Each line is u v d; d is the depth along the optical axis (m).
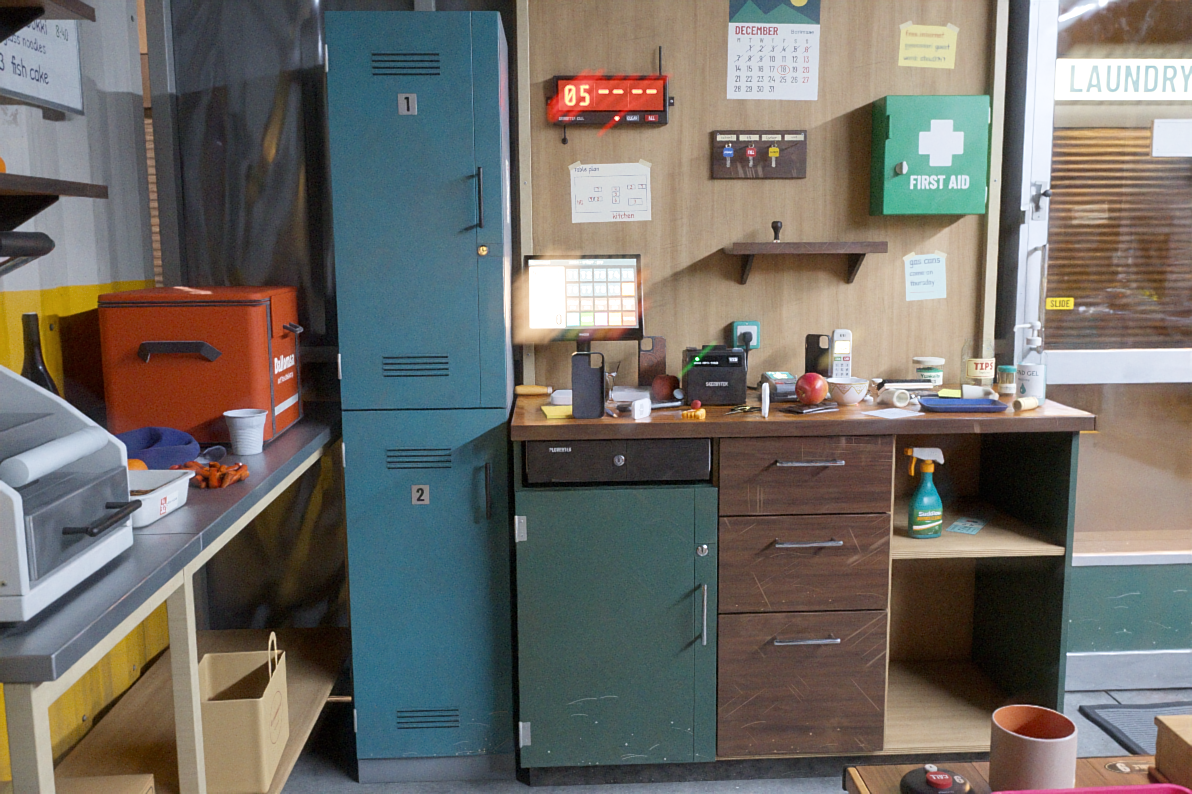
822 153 2.800
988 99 2.685
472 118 2.323
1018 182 2.820
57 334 2.213
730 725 2.458
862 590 2.427
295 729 2.292
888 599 2.454
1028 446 2.645
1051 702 2.540
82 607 1.225
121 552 1.405
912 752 2.511
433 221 2.350
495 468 2.436
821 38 2.758
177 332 2.135
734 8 2.736
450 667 2.499
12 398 1.393
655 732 2.451
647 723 2.447
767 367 2.874
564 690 2.426
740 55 2.753
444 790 2.517
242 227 2.843
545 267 2.700
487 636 2.492
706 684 2.441
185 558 1.473
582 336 2.653
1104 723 2.807
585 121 2.725
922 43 2.772
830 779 2.553
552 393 2.758
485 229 2.358
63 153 2.316
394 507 2.438
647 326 2.843
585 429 2.322
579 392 2.381
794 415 2.406
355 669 2.488
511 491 2.566
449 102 2.316
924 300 2.869
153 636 2.775
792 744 2.472
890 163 2.696
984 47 2.781
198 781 1.592
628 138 2.770
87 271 2.387
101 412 2.371
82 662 1.214
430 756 2.528
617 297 2.686
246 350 2.149
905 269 2.854
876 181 2.761
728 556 2.400
